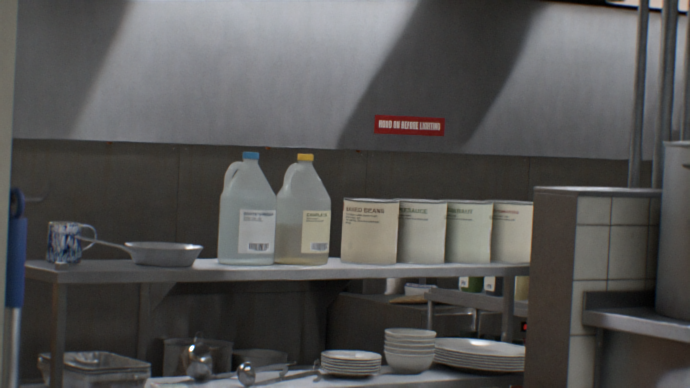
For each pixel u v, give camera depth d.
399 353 5.278
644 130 7.770
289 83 6.665
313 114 6.737
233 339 7.880
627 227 3.687
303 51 6.693
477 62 7.194
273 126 6.634
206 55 6.446
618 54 7.652
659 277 3.585
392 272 5.099
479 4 7.182
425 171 8.558
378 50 6.899
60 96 6.114
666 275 3.547
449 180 8.649
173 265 4.755
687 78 3.989
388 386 5.115
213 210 7.871
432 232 5.252
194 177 7.804
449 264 5.304
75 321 7.504
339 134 6.813
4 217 1.949
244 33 6.535
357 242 5.146
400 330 5.401
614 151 7.671
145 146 7.651
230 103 6.518
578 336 3.624
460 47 7.137
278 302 8.009
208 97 6.461
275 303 8.000
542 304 3.669
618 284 3.681
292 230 5.001
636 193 3.691
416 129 7.030
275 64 6.623
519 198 8.920
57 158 7.410
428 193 8.577
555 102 7.455
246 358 7.668
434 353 5.359
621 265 3.683
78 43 6.142
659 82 3.949
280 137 6.655
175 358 7.482
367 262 5.140
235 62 6.520
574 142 7.531
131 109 6.279
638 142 3.903
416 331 5.404
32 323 7.387
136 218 7.646
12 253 2.071
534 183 8.973
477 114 7.210
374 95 6.900
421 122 7.042
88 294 7.532
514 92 7.319
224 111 6.505
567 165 9.098
